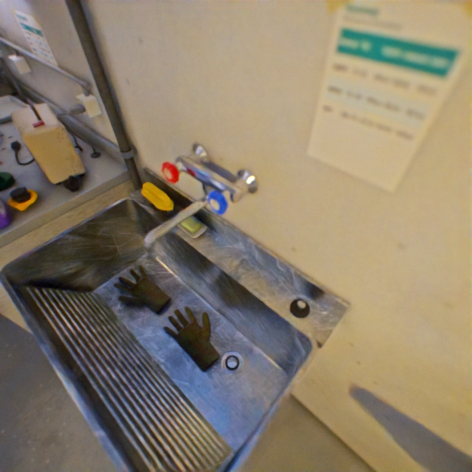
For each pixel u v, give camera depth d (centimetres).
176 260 97.9
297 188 51.9
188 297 101.6
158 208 89.7
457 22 25.7
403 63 30.2
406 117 32.9
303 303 65.3
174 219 59.9
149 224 96.4
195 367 85.7
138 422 61.1
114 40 64.6
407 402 68.5
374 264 49.8
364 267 51.9
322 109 39.5
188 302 100.3
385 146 36.5
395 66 30.8
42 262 82.3
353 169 41.6
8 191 93.0
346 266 55.1
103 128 100.9
